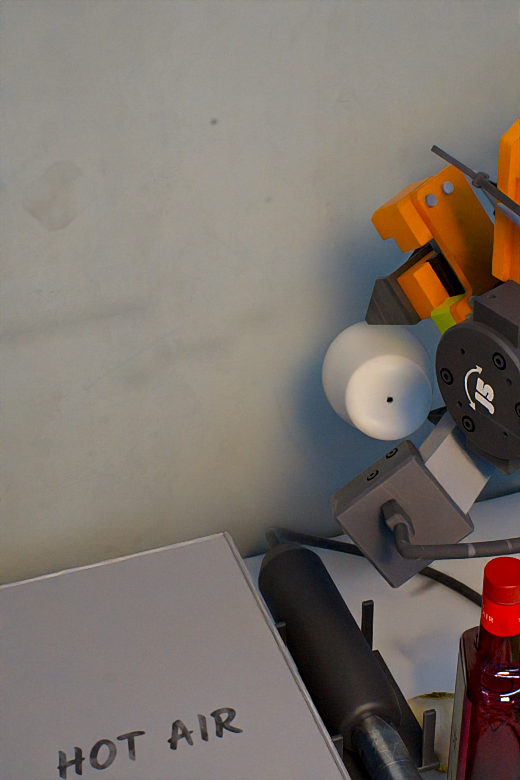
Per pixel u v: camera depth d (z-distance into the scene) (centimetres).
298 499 104.7
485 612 76.7
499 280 78.2
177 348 95.3
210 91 87.0
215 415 98.9
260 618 81.2
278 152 90.3
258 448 101.4
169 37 84.5
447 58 90.4
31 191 86.8
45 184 86.9
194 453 100.0
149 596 82.5
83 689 77.8
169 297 93.2
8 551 99.6
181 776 73.7
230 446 100.6
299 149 90.6
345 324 98.2
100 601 82.3
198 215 90.9
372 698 81.4
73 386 94.5
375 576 101.6
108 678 78.3
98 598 82.4
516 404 66.0
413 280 79.0
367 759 80.1
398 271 80.1
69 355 93.2
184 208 90.4
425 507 70.2
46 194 87.2
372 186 93.5
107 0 82.4
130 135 86.9
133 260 91.1
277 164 90.7
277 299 95.7
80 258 90.0
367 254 96.0
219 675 78.3
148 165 88.2
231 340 96.2
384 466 70.8
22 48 82.3
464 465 71.3
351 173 92.6
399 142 92.4
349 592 100.6
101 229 89.4
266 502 104.0
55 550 100.7
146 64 85.0
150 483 100.2
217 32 85.2
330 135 90.8
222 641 80.0
